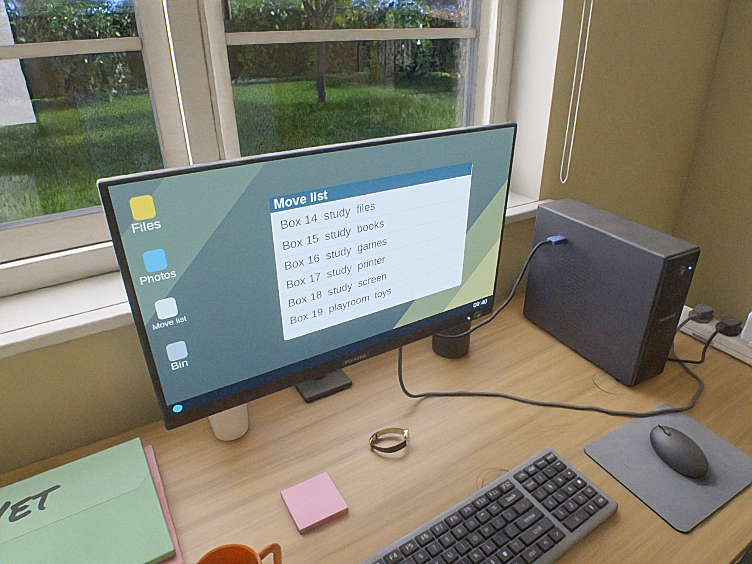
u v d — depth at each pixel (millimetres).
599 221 953
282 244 587
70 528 645
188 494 741
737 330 1029
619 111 1334
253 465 792
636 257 858
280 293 615
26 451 853
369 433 854
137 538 634
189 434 853
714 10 1385
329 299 659
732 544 647
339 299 668
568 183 1339
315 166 566
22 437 840
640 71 1315
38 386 822
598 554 645
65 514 664
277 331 637
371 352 745
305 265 617
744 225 1540
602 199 1450
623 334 920
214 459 803
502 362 1028
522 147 1302
